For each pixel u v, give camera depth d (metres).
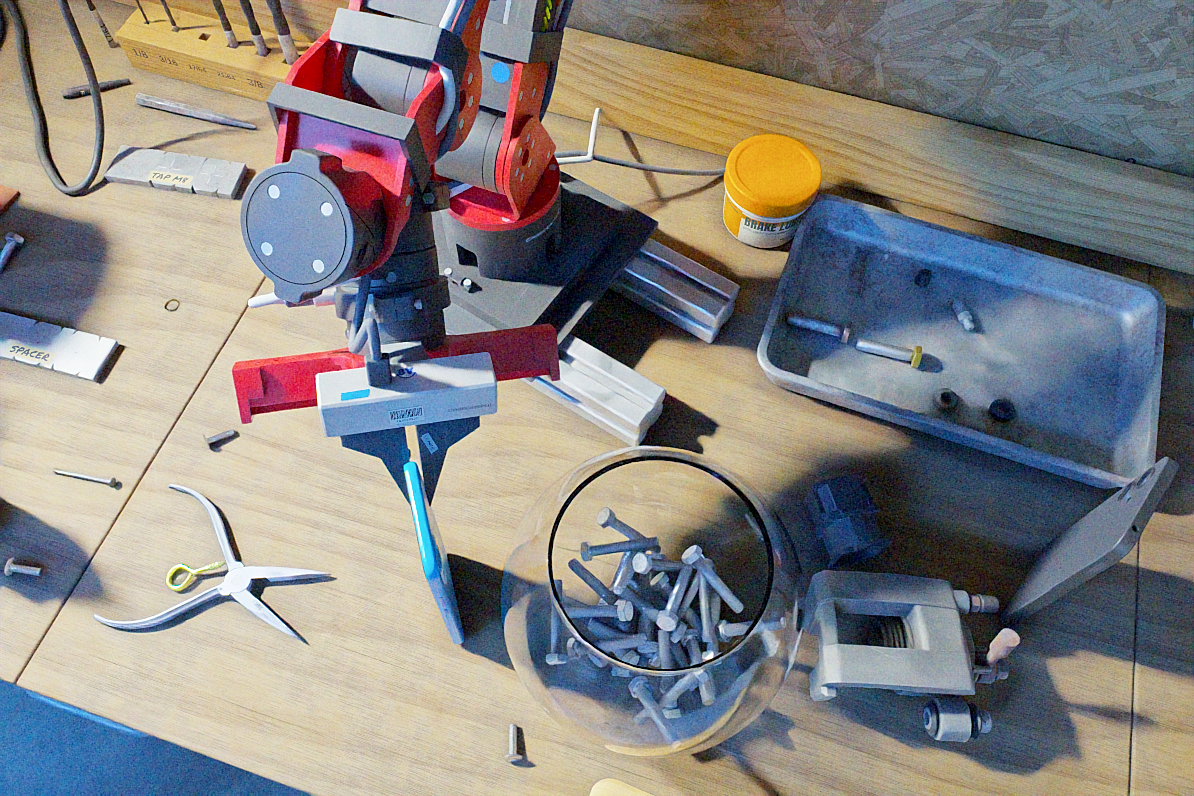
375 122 0.436
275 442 0.716
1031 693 0.636
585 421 0.730
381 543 0.678
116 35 0.874
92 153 0.854
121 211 0.822
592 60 0.819
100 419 0.722
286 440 0.717
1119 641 0.655
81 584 0.658
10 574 0.657
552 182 0.680
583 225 0.748
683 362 0.759
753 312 0.784
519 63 0.575
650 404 0.700
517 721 0.620
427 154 0.467
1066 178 0.767
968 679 0.574
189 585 0.660
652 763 0.609
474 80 0.494
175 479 0.699
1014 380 0.753
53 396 0.731
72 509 0.685
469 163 0.607
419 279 0.509
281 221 0.438
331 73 0.471
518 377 0.559
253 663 0.634
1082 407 0.742
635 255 0.769
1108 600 0.669
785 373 0.715
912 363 0.749
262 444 0.715
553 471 0.709
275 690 0.626
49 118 0.874
